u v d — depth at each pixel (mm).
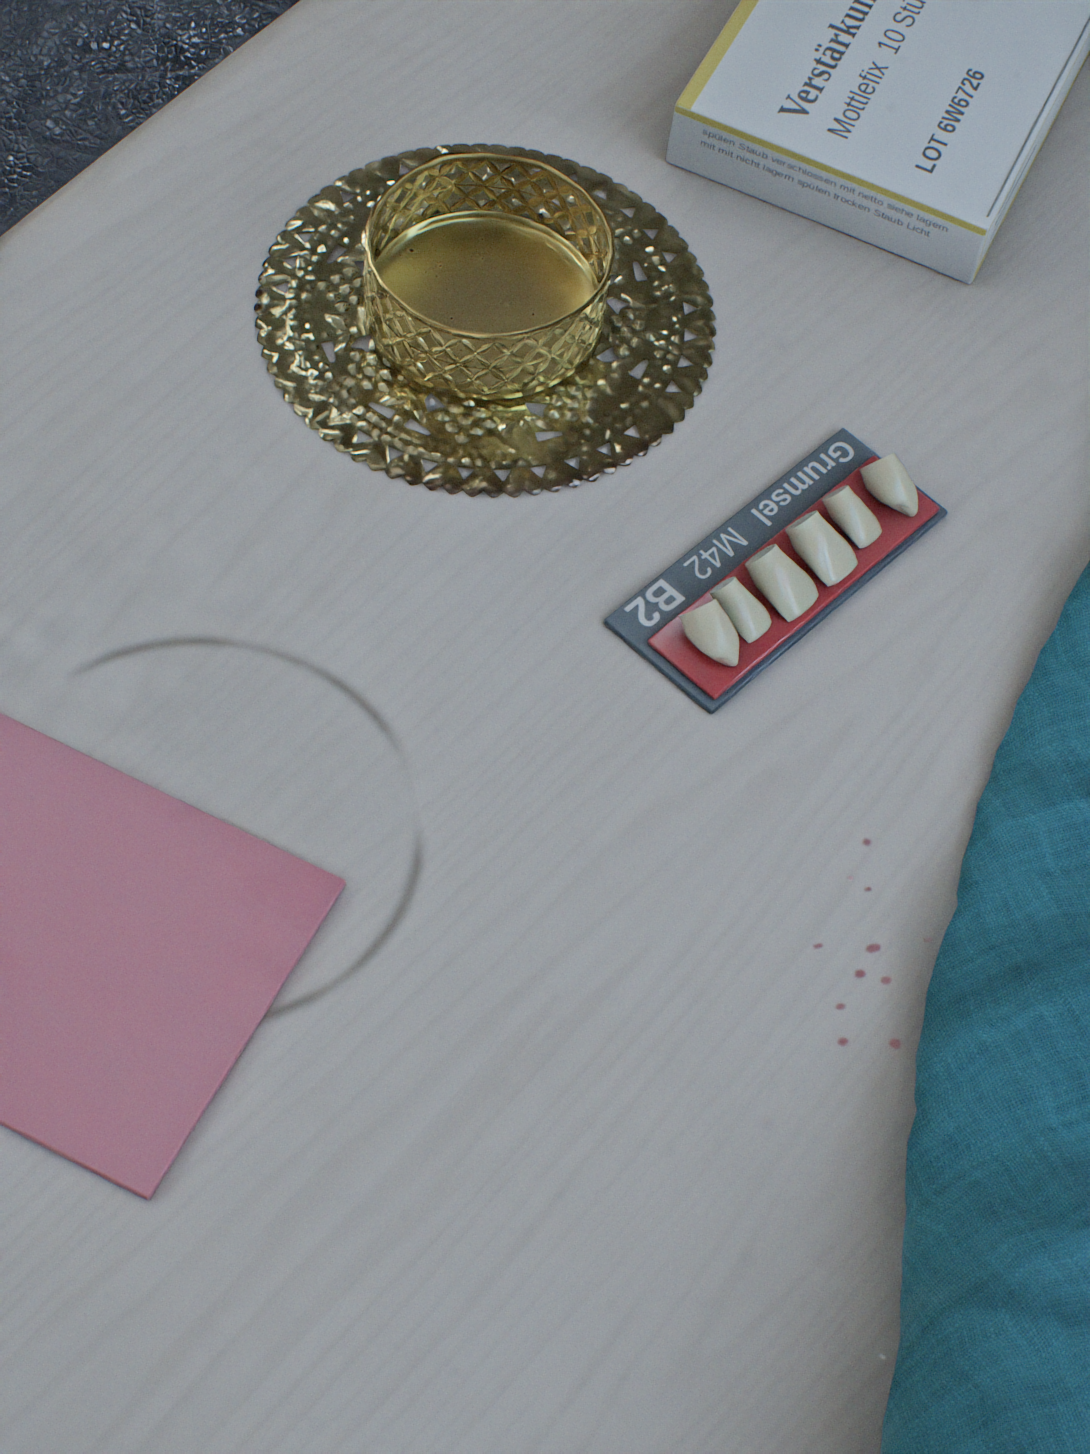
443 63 552
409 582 491
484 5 561
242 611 485
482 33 557
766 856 470
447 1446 416
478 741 476
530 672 484
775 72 536
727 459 509
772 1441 420
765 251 534
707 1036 452
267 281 520
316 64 549
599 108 549
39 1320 420
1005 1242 418
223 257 523
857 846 472
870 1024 456
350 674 481
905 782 479
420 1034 449
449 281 521
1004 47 545
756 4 545
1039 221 544
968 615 497
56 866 456
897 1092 450
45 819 460
